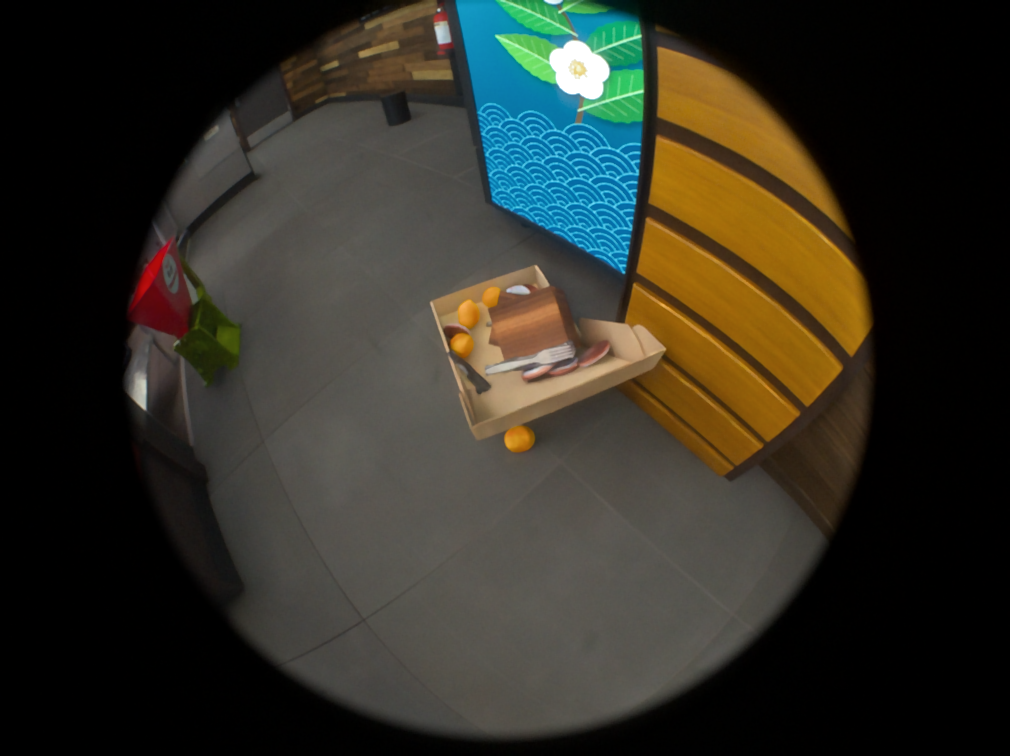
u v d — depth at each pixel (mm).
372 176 1688
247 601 629
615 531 694
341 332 1086
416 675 545
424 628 616
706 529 654
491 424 491
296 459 866
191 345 903
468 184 1471
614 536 688
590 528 706
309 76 3182
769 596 505
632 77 474
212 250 1696
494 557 697
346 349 1045
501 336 714
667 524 680
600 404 857
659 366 671
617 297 1026
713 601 553
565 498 749
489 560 694
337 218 1490
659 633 543
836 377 321
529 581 660
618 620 582
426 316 1071
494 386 783
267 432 921
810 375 362
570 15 413
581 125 673
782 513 618
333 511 782
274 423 935
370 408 926
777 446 505
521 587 655
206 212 2071
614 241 872
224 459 884
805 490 574
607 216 829
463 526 742
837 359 308
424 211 1390
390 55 2176
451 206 1383
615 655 533
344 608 643
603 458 785
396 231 1339
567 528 713
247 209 1900
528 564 681
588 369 674
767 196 281
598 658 537
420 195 1475
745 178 295
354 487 812
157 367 1202
